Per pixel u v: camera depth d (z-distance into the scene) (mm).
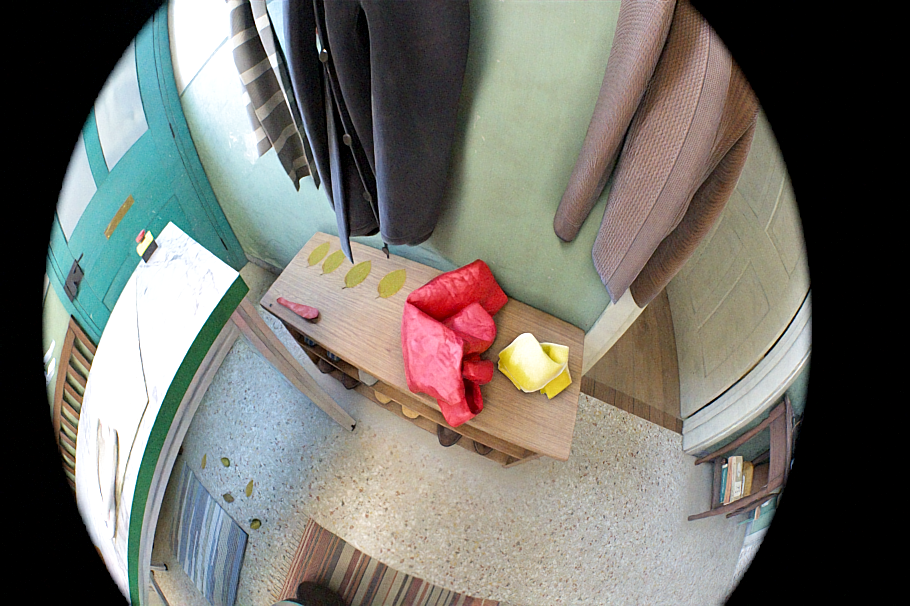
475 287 506
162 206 652
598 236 306
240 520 646
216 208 1024
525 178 399
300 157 557
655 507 591
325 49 182
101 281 332
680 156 117
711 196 121
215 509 634
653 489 640
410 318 468
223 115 510
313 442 857
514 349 506
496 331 516
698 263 835
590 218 382
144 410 165
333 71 215
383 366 533
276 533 650
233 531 604
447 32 197
